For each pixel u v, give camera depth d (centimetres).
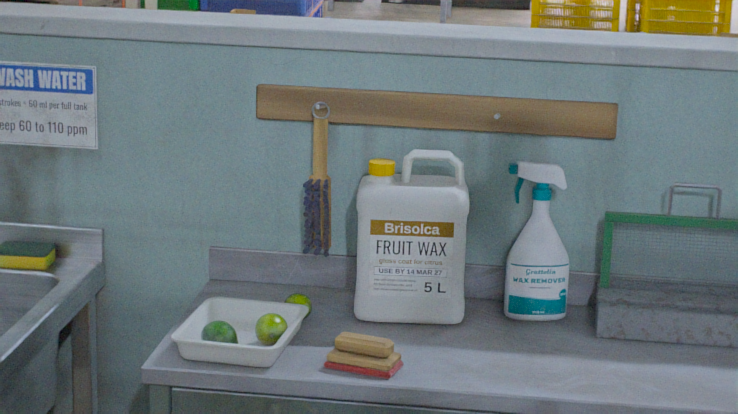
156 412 237.9
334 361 235.4
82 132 273.8
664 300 254.8
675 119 258.8
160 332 282.1
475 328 255.3
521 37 260.3
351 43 261.9
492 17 1172.2
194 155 272.2
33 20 268.6
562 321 259.8
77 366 279.5
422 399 229.9
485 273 268.8
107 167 275.1
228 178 272.5
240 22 267.7
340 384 231.1
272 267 274.0
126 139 273.2
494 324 257.4
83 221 278.4
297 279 274.0
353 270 272.1
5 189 278.9
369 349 233.9
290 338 244.8
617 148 261.5
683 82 257.0
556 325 257.8
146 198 275.6
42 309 252.7
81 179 276.4
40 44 270.8
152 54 268.5
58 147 275.4
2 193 279.2
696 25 1044.8
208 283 274.1
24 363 240.4
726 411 224.1
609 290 259.1
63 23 268.0
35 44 270.9
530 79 260.4
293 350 243.1
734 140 258.4
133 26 266.4
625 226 264.8
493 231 268.3
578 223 265.8
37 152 276.2
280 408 233.9
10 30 269.6
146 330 282.3
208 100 269.2
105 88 271.3
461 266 253.9
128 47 268.7
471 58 261.0
